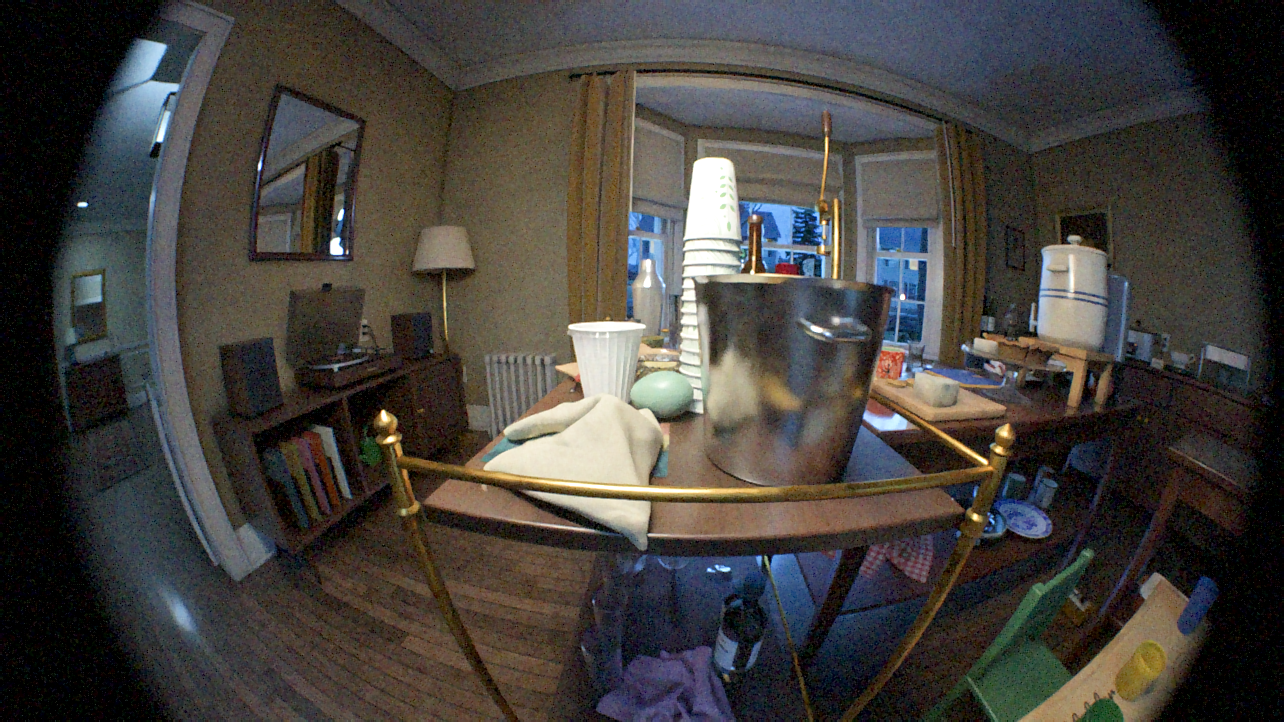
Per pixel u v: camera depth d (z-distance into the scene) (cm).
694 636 59.8
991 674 31.7
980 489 19.1
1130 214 76.5
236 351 58.6
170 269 35.8
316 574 73.7
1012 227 180.6
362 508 124.8
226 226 58.3
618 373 44.9
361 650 57.3
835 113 188.9
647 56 176.2
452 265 175.0
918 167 194.3
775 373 24.2
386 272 162.0
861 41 136.1
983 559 64.7
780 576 109.3
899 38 120.8
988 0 57.8
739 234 41.8
